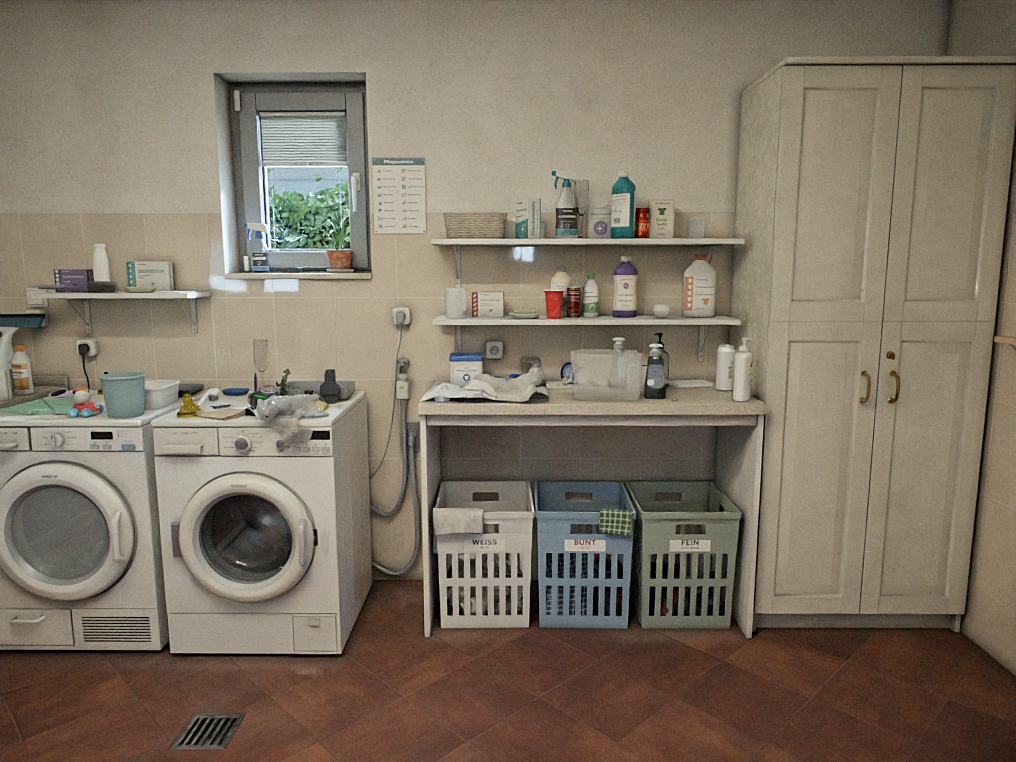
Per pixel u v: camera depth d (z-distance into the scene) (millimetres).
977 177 2346
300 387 2812
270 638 2429
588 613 2635
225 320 2894
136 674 2349
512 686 2279
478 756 1954
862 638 2569
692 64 2726
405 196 2807
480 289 2865
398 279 2862
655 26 2706
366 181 2950
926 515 2524
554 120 2762
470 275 2857
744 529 2594
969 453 2487
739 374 2439
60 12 2719
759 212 2527
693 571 2602
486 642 2546
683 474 2975
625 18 2703
